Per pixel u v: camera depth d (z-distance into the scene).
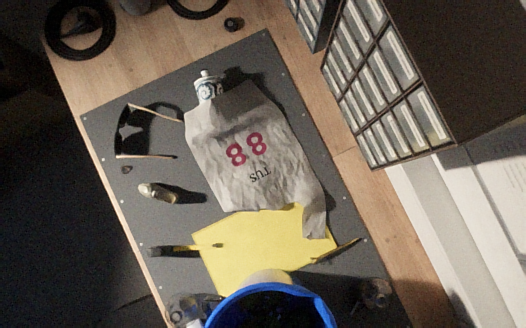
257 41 0.967
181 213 0.936
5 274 1.814
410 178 0.739
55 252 1.821
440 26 0.359
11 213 1.834
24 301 1.805
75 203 1.838
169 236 0.932
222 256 0.926
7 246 1.823
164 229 0.933
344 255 0.929
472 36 0.359
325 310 0.658
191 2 0.978
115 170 0.943
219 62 0.963
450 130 0.353
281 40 0.971
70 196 1.840
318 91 0.962
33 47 1.623
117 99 0.956
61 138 1.860
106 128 0.950
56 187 1.843
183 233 0.933
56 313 1.801
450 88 0.355
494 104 0.354
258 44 0.966
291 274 0.906
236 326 0.908
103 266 1.817
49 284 1.811
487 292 0.724
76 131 1.862
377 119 0.553
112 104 0.955
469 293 0.724
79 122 0.956
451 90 0.355
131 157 0.906
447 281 0.790
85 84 0.962
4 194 1.840
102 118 0.952
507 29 0.359
